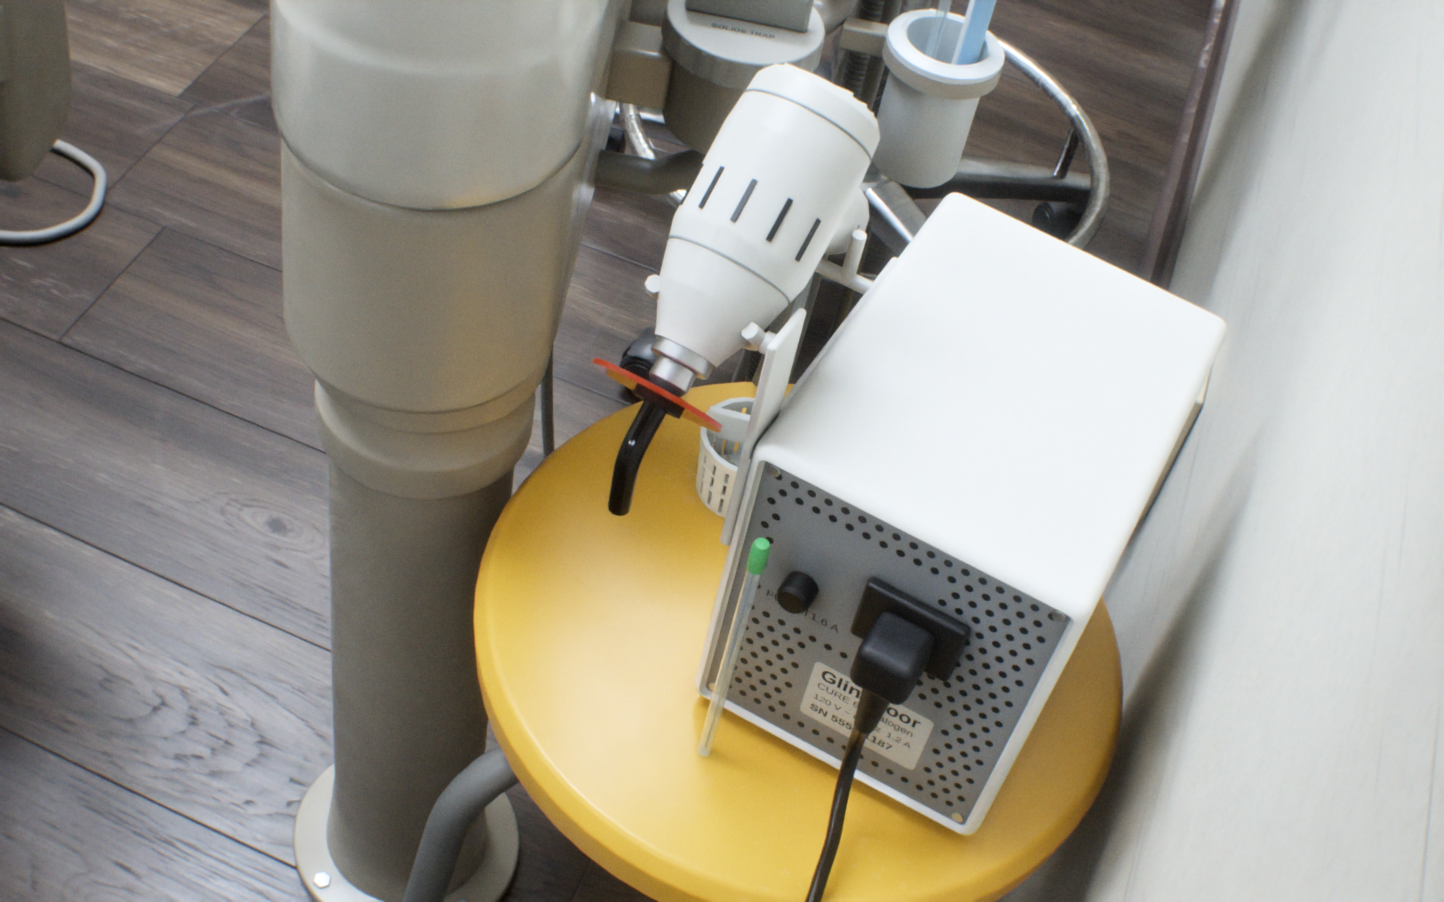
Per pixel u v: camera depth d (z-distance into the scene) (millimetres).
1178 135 2004
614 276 1680
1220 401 1018
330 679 1320
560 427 1536
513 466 901
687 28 809
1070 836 953
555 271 779
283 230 764
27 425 1433
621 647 831
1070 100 1691
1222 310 1168
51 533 1363
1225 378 1032
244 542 1392
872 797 798
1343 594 556
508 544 861
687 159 884
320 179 708
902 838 786
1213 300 1244
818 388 714
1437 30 730
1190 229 1651
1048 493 697
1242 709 644
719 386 960
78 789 1216
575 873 1246
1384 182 739
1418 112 714
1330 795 482
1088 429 726
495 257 731
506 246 730
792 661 765
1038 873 1020
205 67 1799
